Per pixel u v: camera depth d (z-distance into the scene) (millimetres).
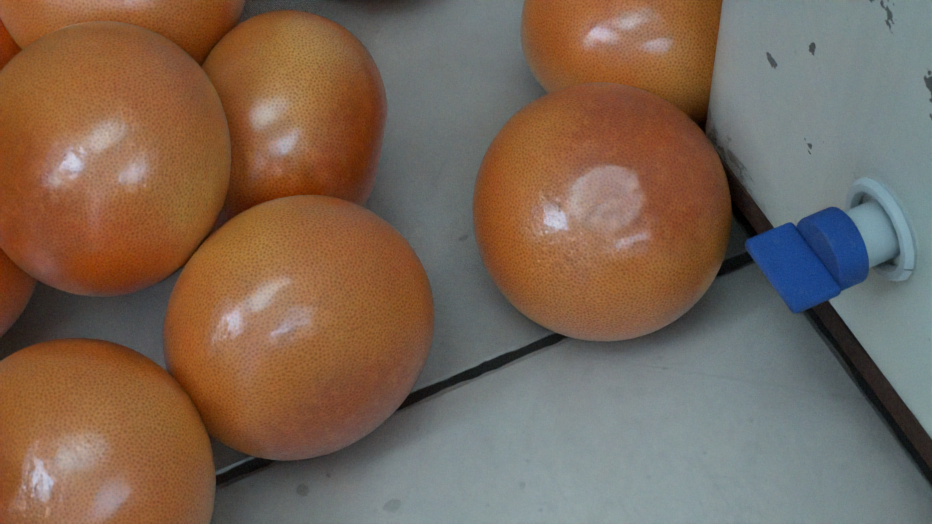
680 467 718
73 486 617
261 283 648
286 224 661
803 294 609
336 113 710
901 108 586
